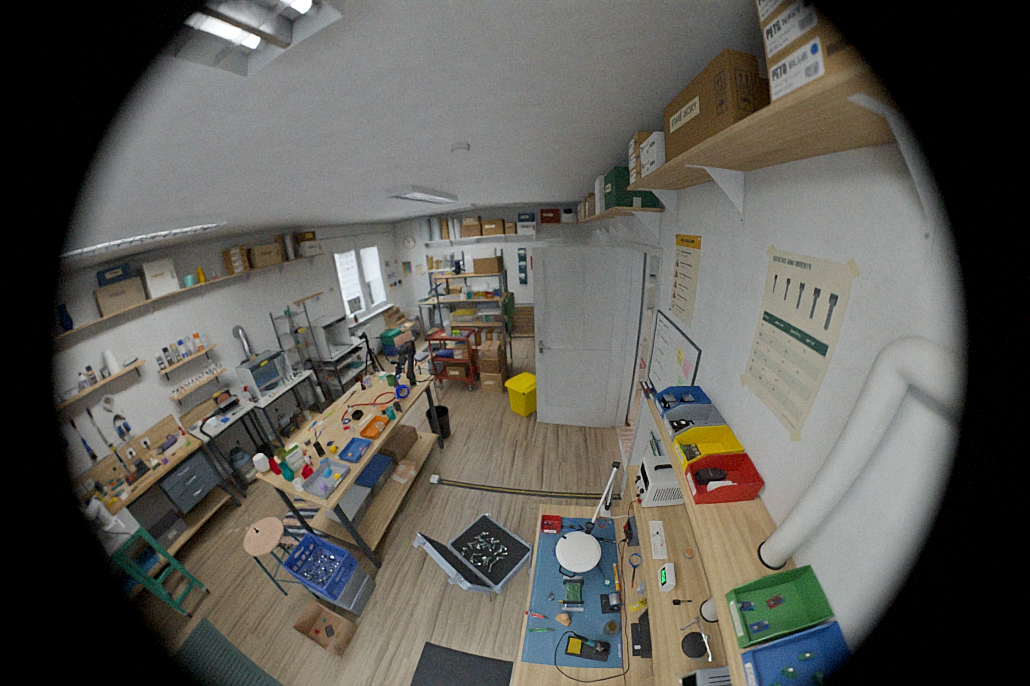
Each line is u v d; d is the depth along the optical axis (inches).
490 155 62.84
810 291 17.57
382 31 15.03
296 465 59.80
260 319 114.71
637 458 76.37
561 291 104.93
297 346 124.56
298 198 69.05
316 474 58.58
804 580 12.32
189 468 61.42
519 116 39.23
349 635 46.39
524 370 181.75
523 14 15.16
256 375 107.98
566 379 119.47
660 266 59.85
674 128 24.73
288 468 56.35
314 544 58.33
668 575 26.75
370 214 149.27
